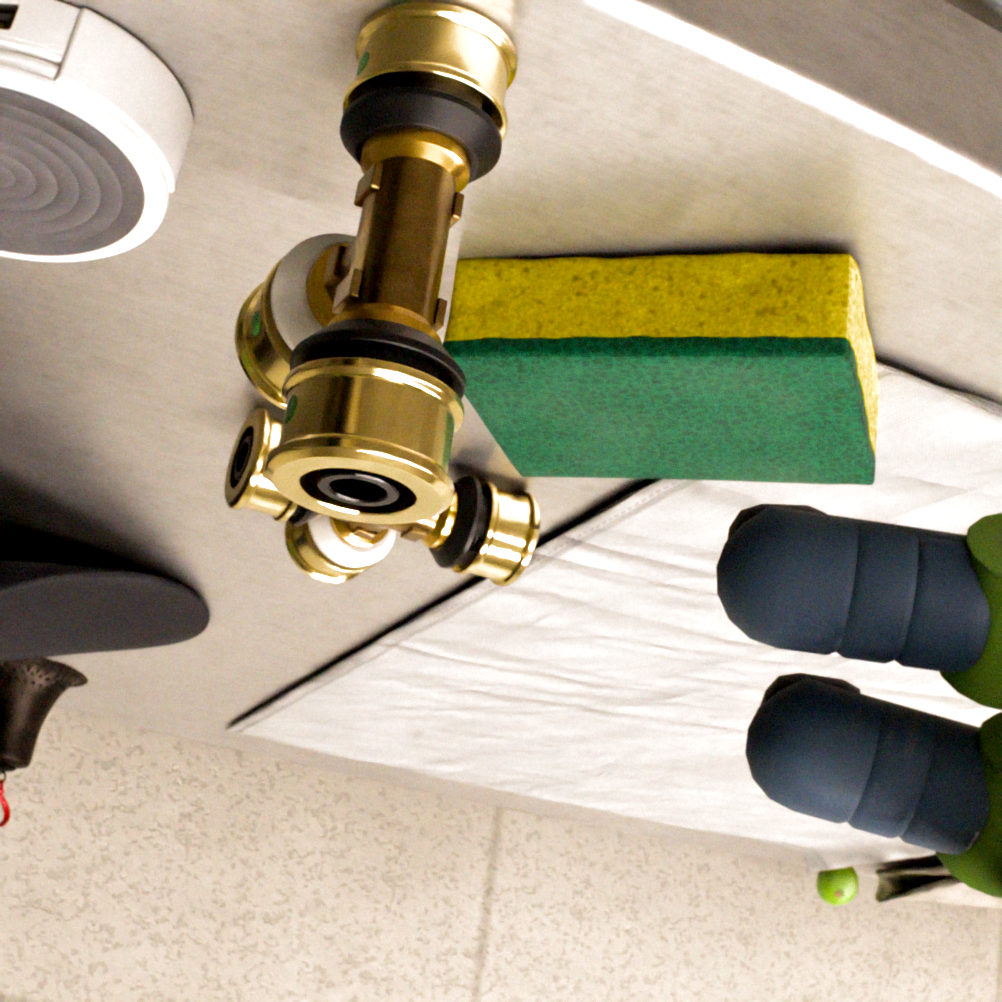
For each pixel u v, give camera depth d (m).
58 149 0.249
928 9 0.264
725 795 0.739
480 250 0.301
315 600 0.529
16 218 0.271
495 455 0.395
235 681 0.654
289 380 0.213
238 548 0.488
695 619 0.488
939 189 0.262
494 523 0.395
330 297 0.235
